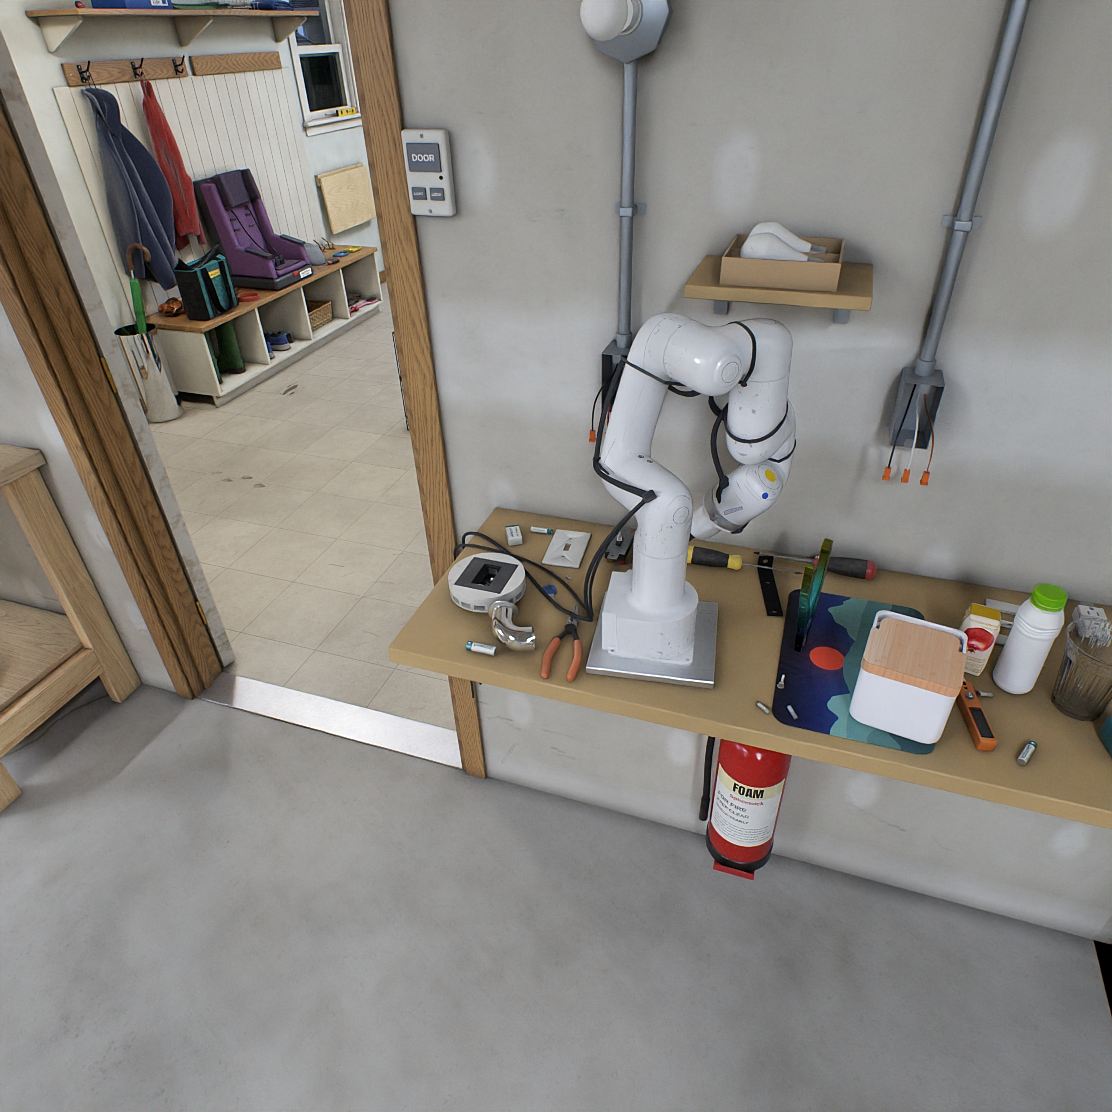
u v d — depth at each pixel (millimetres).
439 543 1640
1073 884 1609
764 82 999
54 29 3330
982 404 1133
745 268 987
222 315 4098
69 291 1746
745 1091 1460
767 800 1541
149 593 2129
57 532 2052
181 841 1945
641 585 1102
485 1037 1549
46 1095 1483
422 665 1195
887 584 1302
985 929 1707
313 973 1663
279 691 2374
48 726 2283
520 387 1374
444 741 2190
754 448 1042
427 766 2124
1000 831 1593
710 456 1327
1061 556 1223
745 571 1342
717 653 1170
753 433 1031
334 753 2170
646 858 1873
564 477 1452
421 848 1911
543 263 1232
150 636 2253
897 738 1021
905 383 1091
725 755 1529
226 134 4432
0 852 1931
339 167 5480
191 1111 1455
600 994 1613
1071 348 1055
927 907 1752
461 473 1528
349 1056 1527
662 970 1650
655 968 1654
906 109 966
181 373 4162
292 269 4543
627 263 1160
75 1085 1496
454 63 1108
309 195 5208
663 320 996
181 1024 1584
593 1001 1601
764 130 1029
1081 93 903
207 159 4331
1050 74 902
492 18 1060
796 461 1280
